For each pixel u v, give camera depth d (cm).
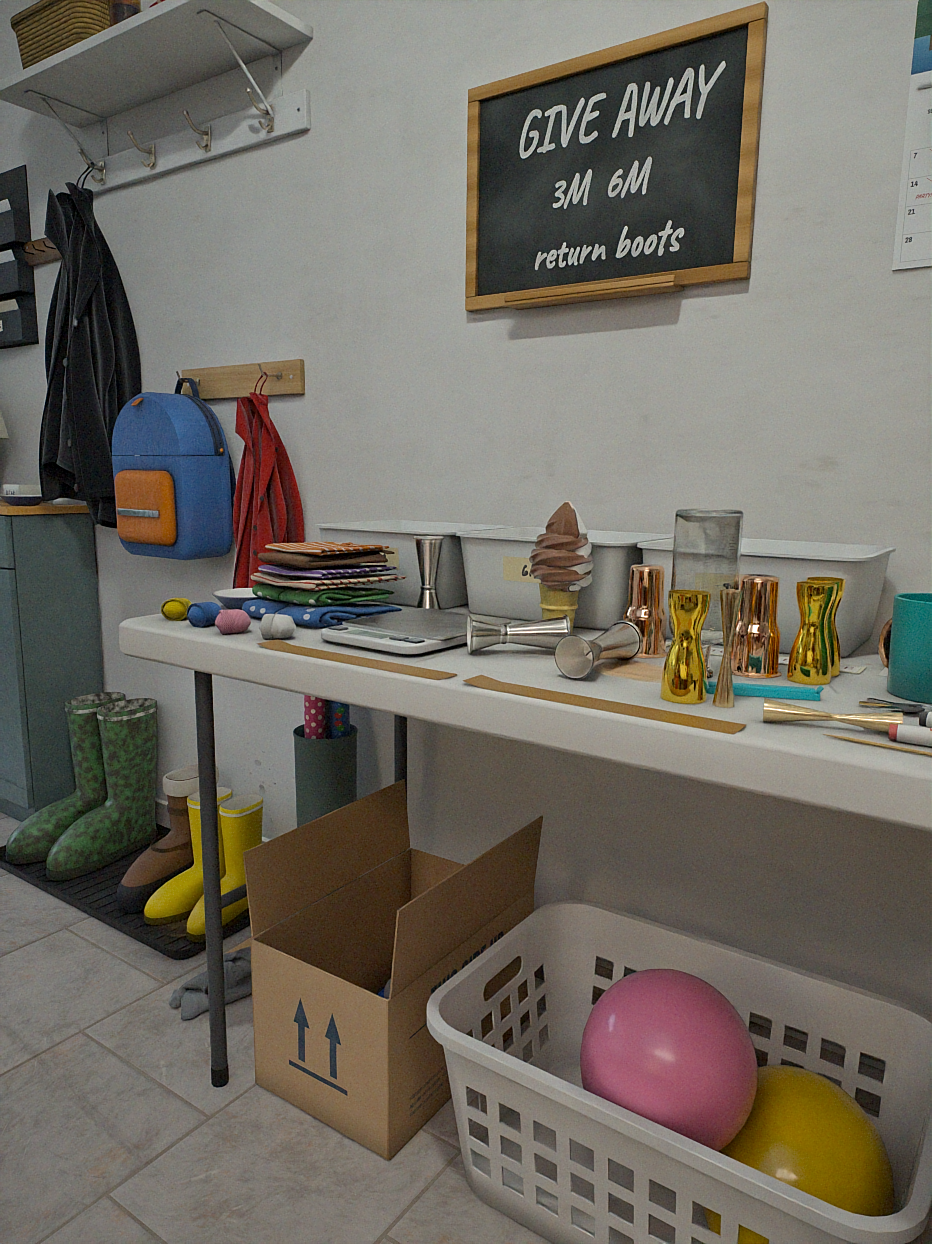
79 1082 134.3
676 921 146.0
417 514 166.1
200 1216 110.5
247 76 165.2
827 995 118.7
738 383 127.8
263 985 129.6
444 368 157.8
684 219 128.0
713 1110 92.9
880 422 117.6
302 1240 107.2
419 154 154.6
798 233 120.3
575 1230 104.0
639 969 134.7
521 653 103.7
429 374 159.9
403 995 117.9
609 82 131.7
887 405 116.8
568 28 135.4
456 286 153.9
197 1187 114.9
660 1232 108.5
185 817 195.6
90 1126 125.3
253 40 164.9
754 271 124.3
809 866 131.6
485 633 100.9
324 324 173.1
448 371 157.4
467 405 156.0
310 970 123.0
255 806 182.6
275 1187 115.1
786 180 120.2
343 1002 120.1
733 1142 100.5
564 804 155.8
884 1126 114.7
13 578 212.3
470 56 146.0
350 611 121.6
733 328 127.1
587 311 140.1
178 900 181.1
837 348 119.4
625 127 131.2
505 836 164.5
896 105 111.5
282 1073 130.0
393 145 157.6
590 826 153.2
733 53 120.9
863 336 117.4
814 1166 95.7
